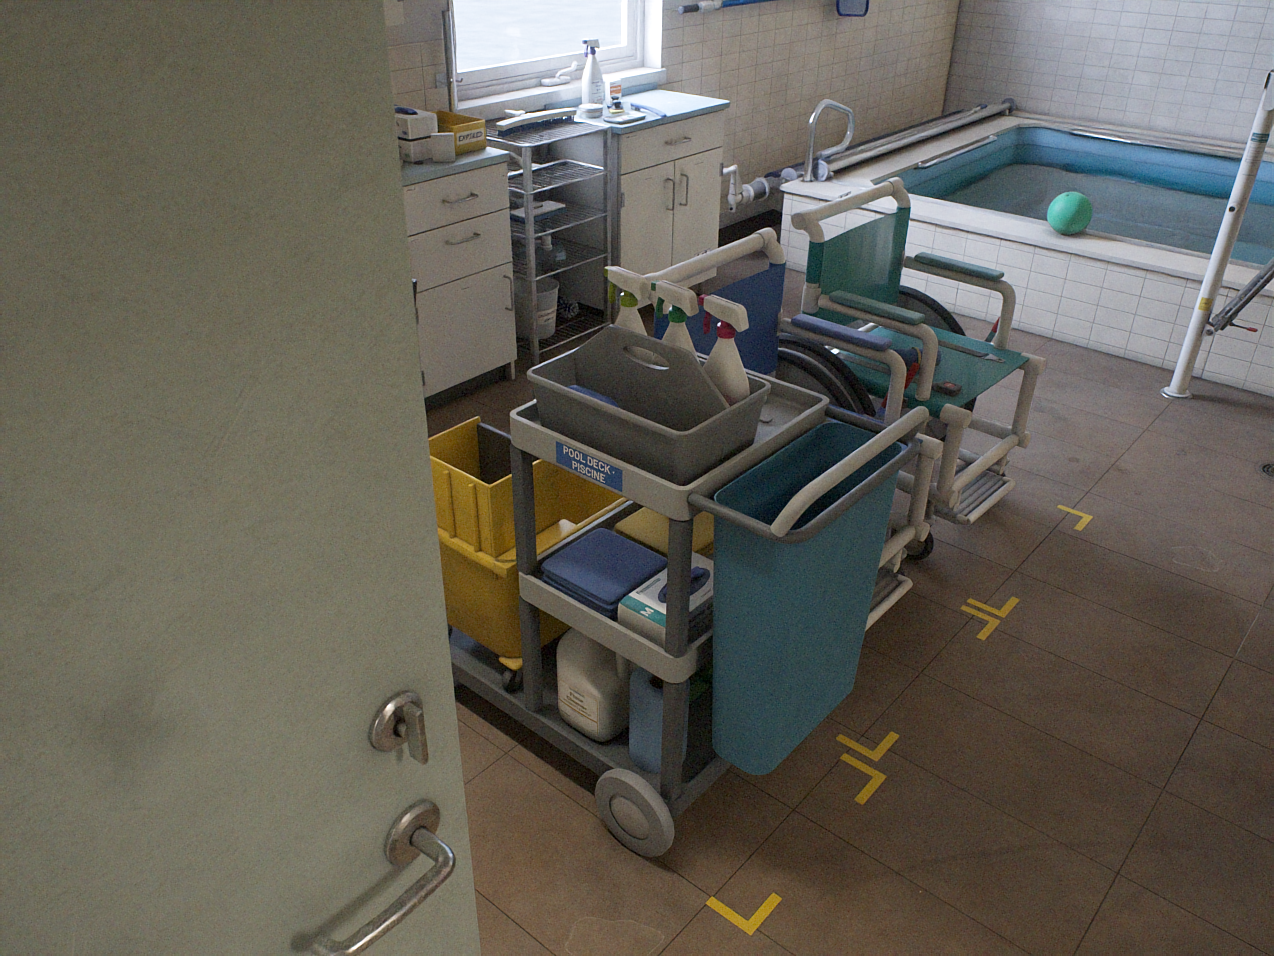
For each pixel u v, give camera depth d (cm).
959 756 241.2
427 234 355.2
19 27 50.2
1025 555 312.4
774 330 281.8
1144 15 613.9
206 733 73.7
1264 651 274.9
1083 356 441.4
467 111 399.3
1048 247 441.8
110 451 61.0
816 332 274.0
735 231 570.4
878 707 255.1
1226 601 293.6
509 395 403.6
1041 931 201.6
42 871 66.7
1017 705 256.1
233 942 82.8
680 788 208.6
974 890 209.5
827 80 590.2
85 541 61.6
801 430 194.7
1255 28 581.0
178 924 77.5
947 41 685.4
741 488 180.4
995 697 258.6
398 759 91.8
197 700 72.1
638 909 205.0
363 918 95.4
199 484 66.5
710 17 493.4
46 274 54.9
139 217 57.8
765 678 181.9
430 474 83.1
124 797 69.9
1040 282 451.4
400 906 88.9
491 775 234.8
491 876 211.3
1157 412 396.3
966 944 199.0
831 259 297.6
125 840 71.1
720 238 561.6
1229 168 593.5
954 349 315.9
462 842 104.3
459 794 101.1
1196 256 425.3
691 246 471.2
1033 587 298.5
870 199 311.0
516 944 198.1
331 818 87.3
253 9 59.1
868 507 183.9
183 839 75.2
